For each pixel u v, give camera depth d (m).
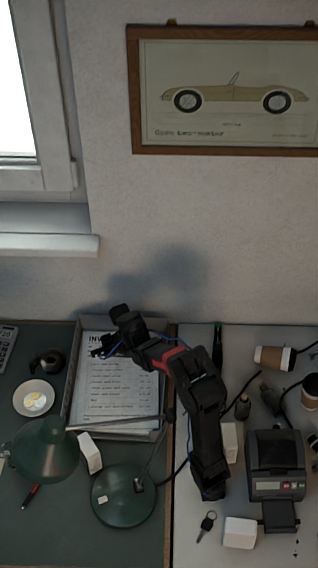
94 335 1.980
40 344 1.982
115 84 1.413
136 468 1.731
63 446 1.361
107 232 1.749
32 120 1.618
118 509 1.662
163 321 1.962
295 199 1.641
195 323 2.033
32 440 1.356
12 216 1.793
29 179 1.737
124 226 1.730
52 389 1.865
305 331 2.002
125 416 1.821
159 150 1.517
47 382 1.905
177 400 1.867
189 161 1.562
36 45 1.448
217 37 1.305
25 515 1.677
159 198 1.653
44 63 1.481
